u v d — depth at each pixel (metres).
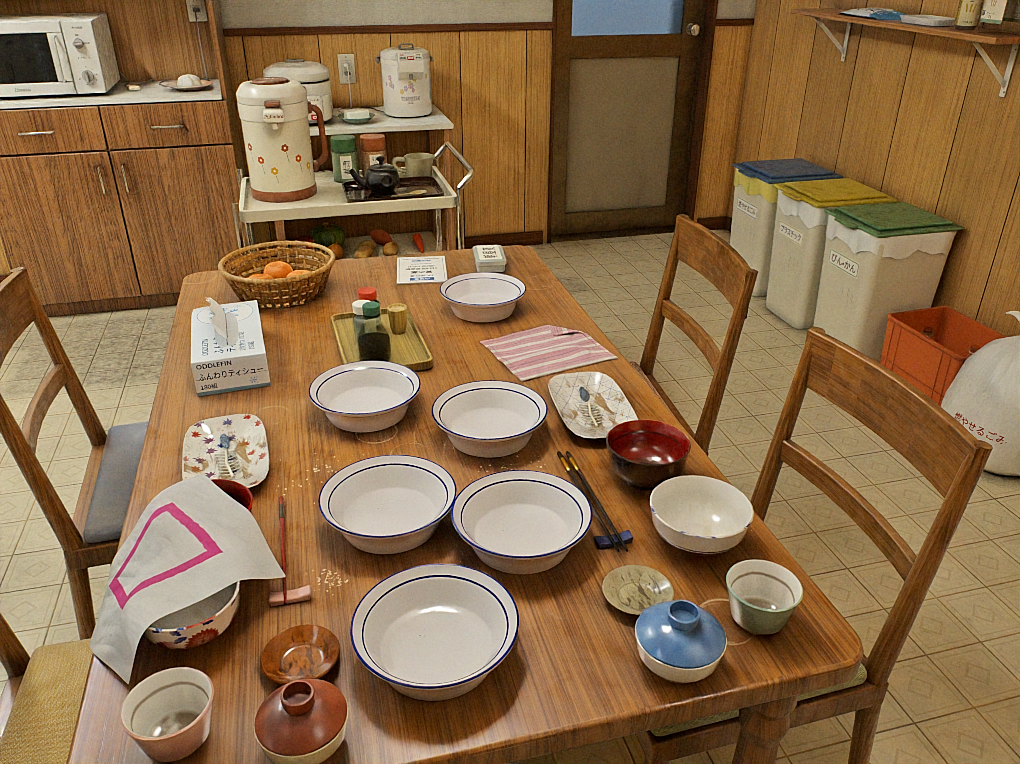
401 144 3.854
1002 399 2.352
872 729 1.301
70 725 1.136
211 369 1.373
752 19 4.025
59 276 3.335
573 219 4.389
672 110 4.260
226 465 1.188
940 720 1.689
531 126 4.001
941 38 2.899
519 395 1.318
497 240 4.222
